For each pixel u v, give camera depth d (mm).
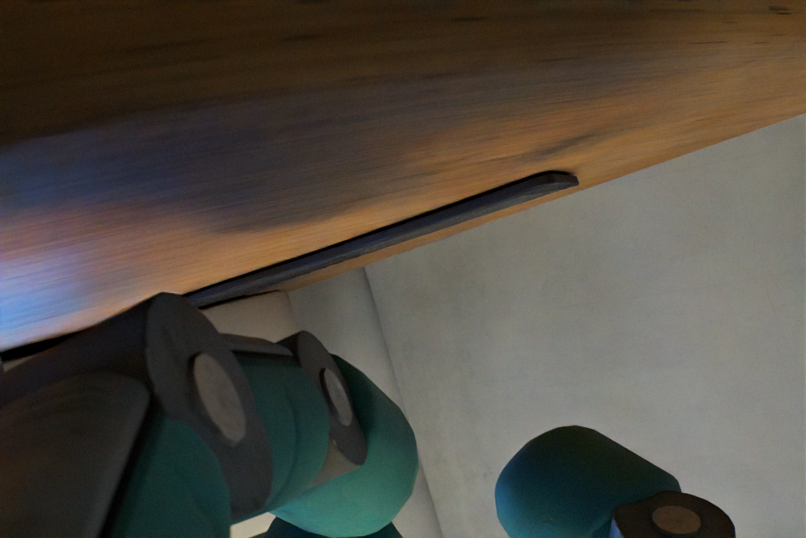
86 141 61
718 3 95
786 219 357
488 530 572
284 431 78
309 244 209
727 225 382
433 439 599
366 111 80
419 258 569
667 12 89
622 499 112
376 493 108
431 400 591
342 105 75
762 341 379
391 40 69
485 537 576
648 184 414
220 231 135
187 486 54
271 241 175
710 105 151
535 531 118
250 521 297
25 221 81
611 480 114
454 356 562
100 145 63
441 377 577
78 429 50
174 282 204
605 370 461
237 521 76
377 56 69
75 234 98
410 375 604
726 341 395
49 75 54
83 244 107
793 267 359
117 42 56
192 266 178
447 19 72
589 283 458
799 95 176
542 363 499
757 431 390
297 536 116
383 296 610
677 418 428
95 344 61
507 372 525
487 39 75
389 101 78
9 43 52
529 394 513
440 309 563
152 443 54
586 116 123
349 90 70
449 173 147
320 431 88
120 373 59
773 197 360
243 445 67
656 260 420
